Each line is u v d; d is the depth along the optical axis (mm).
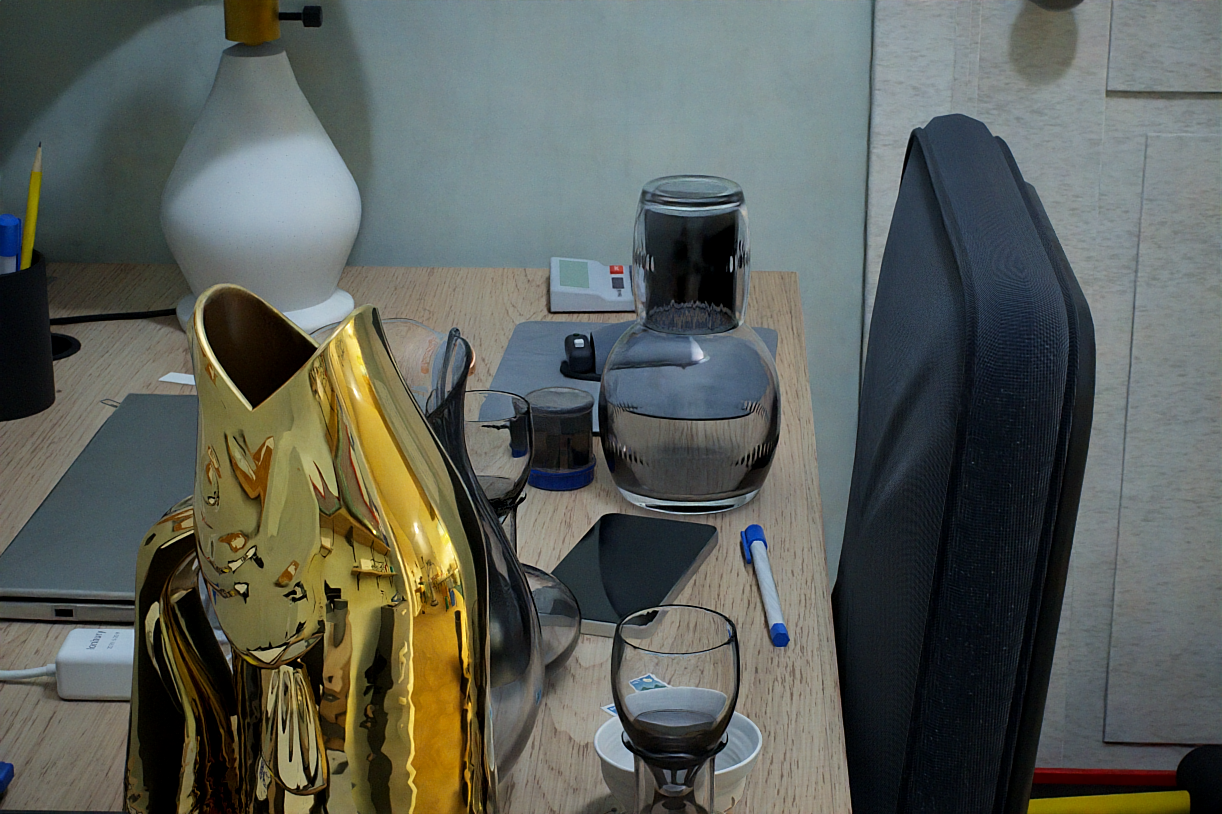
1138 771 2137
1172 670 2215
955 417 1160
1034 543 1161
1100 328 2119
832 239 2031
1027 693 1219
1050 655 1213
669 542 1442
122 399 1700
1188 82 2041
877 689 1263
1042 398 1135
